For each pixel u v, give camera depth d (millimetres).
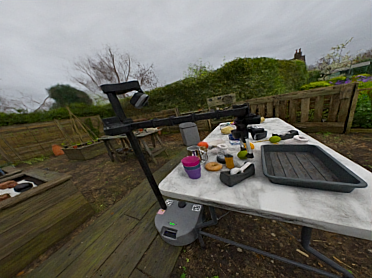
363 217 300
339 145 1847
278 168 552
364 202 335
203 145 924
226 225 947
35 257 942
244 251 767
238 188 473
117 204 1400
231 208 420
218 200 432
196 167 551
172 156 2603
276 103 2741
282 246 757
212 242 847
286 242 775
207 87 5427
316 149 599
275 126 1267
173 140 4015
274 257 575
